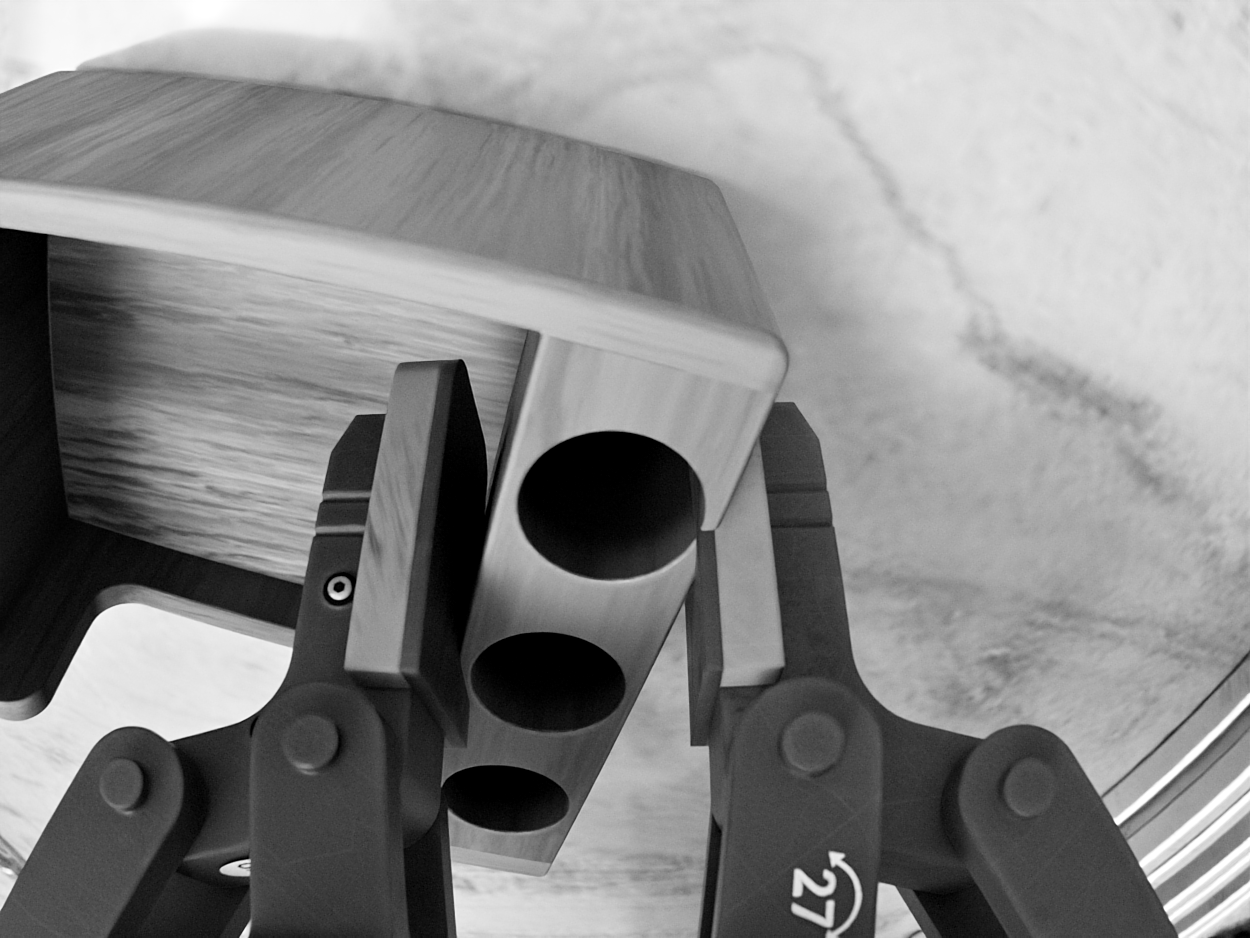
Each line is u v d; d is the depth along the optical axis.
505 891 0.216
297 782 0.062
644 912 0.222
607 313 0.063
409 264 0.061
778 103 0.099
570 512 0.085
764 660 0.067
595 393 0.067
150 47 0.092
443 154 0.081
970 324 0.115
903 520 0.137
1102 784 0.190
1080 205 0.103
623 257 0.068
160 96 0.082
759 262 0.112
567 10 0.092
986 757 0.059
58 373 0.116
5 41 0.088
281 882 0.057
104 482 0.129
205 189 0.060
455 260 0.061
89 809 0.060
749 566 0.072
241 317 0.111
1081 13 0.085
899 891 0.074
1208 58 0.084
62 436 0.123
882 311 0.115
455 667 0.083
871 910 0.053
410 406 0.085
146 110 0.076
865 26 0.091
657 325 0.063
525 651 0.101
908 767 0.064
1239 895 0.204
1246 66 0.083
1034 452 0.128
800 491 0.082
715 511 0.073
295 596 0.137
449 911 0.074
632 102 0.099
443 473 0.081
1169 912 0.196
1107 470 0.129
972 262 0.110
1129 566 0.142
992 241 0.107
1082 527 0.137
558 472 0.089
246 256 0.060
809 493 0.081
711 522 0.074
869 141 0.101
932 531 0.138
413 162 0.076
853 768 0.060
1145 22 0.084
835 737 0.060
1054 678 0.161
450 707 0.080
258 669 0.163
